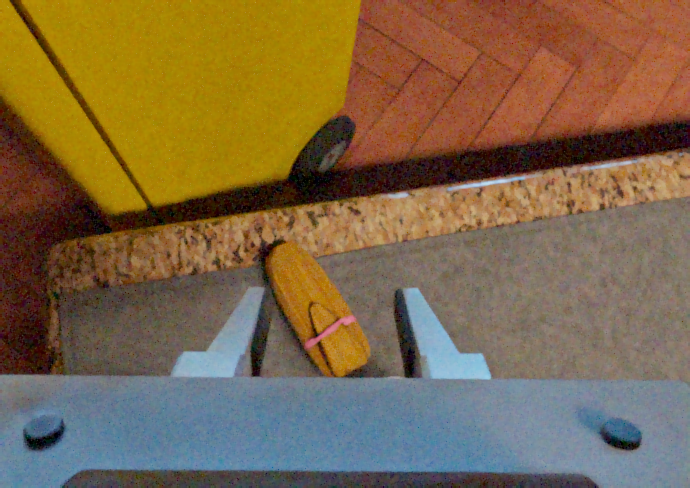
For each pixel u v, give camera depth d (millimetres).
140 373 464
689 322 499
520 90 1619
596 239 516
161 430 96
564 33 1680
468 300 495
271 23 831
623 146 1587
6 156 1488
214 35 710
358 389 106
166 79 697
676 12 1721
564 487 70
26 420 98
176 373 120
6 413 99
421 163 1542
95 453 91
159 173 816
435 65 1628
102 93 600
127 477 72
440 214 520
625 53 1671
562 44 1669
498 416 99
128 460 90
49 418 96
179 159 867
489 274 502
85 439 94
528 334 489
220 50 743
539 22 1686
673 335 495
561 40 1672
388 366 476
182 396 104
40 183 1472
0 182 1468
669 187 539
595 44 1675
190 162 902
